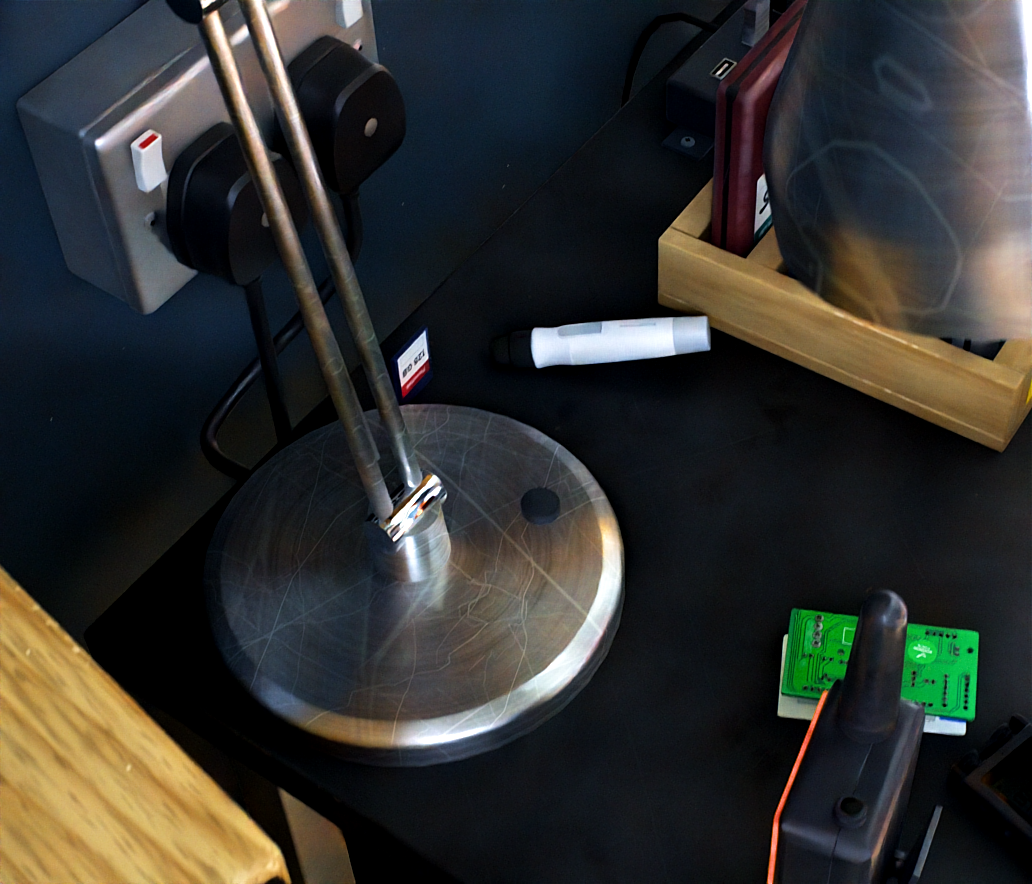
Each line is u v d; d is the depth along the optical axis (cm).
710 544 76.5
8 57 65.7
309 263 86.8
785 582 75.1
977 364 76.8
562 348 81.6
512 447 78.0
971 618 73.6
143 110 66.0
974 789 67.3
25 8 65.3
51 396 75.5
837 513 77.2
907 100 36.9
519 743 70.9
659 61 107.5
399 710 70.0
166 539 86.8
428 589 73.1
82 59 68.0
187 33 68.7
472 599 72.8
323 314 65.0
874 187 37.7
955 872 66.6
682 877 67.0
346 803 69.7
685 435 80.4
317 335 65.2
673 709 71.6
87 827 43.8
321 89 70.8
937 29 36.2
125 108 65.9
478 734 69.8
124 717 45.7
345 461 77.8
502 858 67.9
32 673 46.7
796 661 70.8
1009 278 36.5
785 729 70.7
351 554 74.4
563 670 71.1
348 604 72.9
